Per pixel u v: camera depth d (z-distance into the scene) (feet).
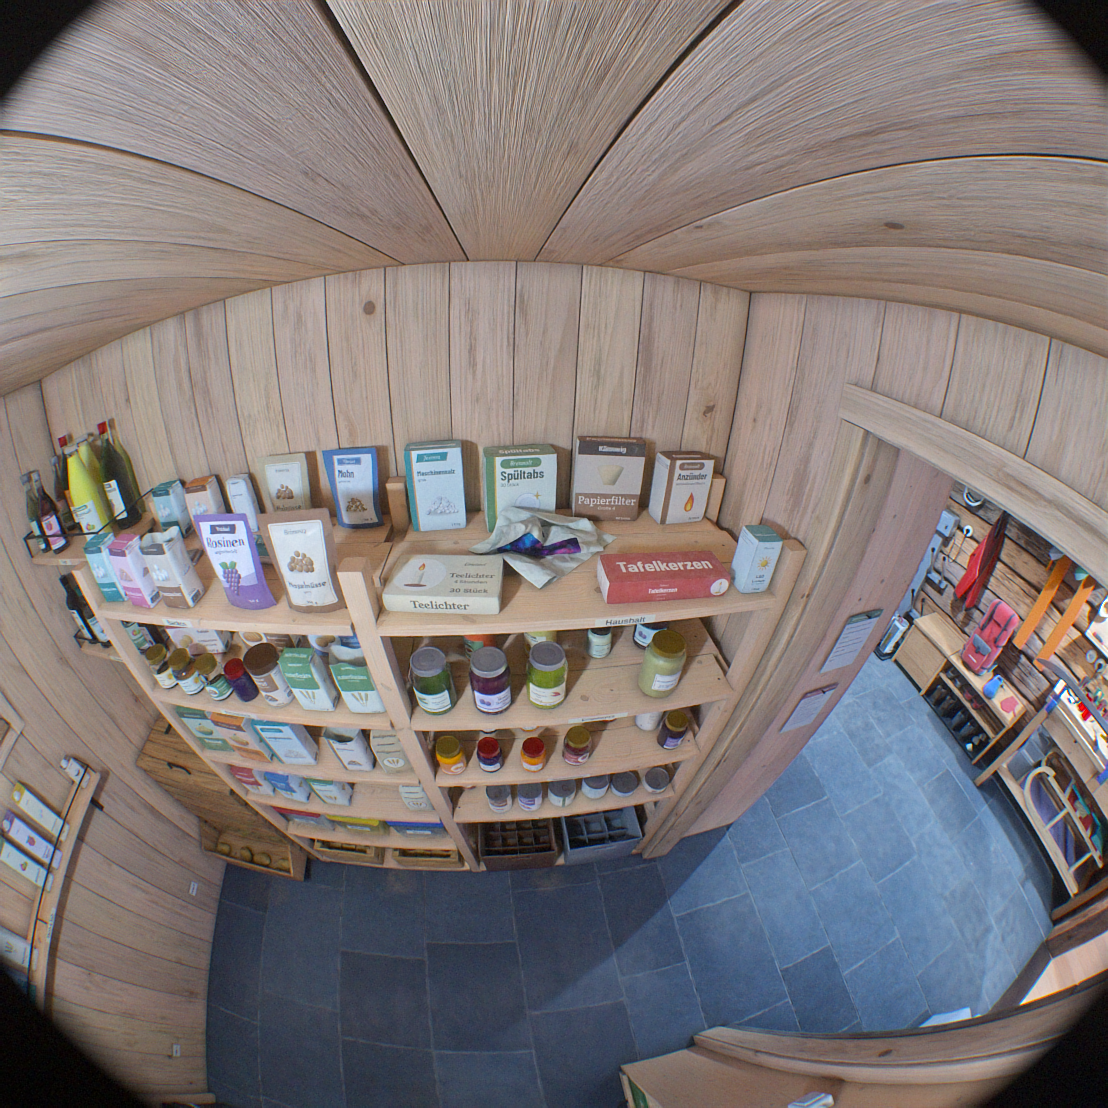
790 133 0.377
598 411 2.868
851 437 1.769
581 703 2.655
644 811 5.131
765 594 2.318
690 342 2.687
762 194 0.690
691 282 2.454
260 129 0.304
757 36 0.173
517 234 1.477
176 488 2.336
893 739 6.272
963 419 1.101
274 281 1.817
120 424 2.057
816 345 1.977
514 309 2.420
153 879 1.911
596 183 0.816
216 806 3.068
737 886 4.290
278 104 0.258
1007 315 0.686
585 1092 1.481
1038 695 4.248
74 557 1.730
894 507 2.266
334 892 3.797
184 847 2.794
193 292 1.359
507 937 3.697
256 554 1.787
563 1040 2.272
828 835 4.766
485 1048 2.071
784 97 0.282
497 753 2.897
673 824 4.077
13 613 1.216
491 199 0.964
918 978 1.723
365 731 3.138
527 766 2.955
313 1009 1.964
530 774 2.996
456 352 2.502
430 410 2.675
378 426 2.658
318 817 3.330
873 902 3.379
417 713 2.467
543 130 0.517
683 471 2.865
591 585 2.350
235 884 3.267
